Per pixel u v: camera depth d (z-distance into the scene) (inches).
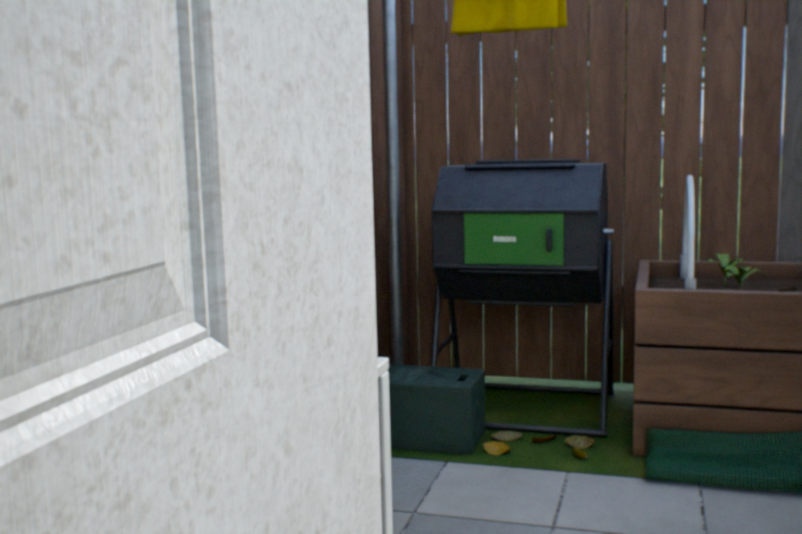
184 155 13.43
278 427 16.35
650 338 110.81
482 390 122.27
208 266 14.00
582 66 137.36
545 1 115.57
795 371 106.42
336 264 19.16
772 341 106.67
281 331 16.40
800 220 131.61
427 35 143.66
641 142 136.51
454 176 126.67
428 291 150.13
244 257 14.86
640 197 137.78
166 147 12.76
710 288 123.32
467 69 142.60
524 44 139.41
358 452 20.83
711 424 110.22
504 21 118.05
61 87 10.28
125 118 11.52
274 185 15.97
